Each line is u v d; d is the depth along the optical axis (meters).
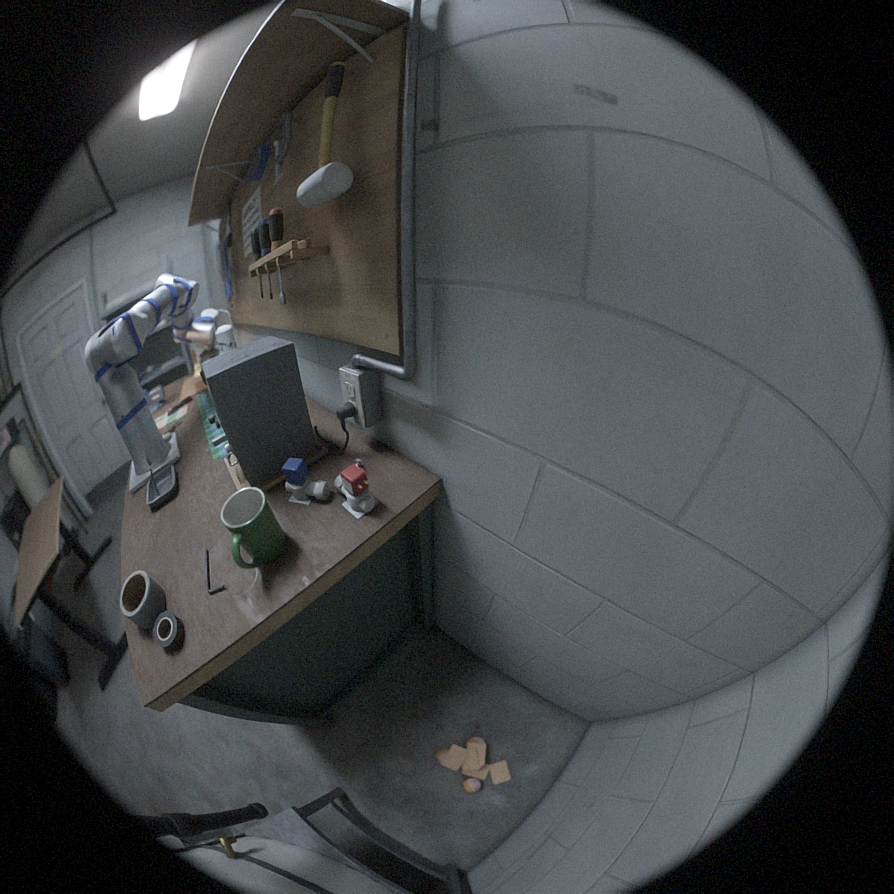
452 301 0.332
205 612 0.268
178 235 1.128
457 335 0.354
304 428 0.523
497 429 0.385
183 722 0.425
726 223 0.078
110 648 0.417
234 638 0.252
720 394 0.161
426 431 0.495
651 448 0.242
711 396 0.170
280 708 0.434
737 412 0.152
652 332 0.192
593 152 0.124
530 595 0.512
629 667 0.390
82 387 0.859
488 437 0.404
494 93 0.121
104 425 1.186
